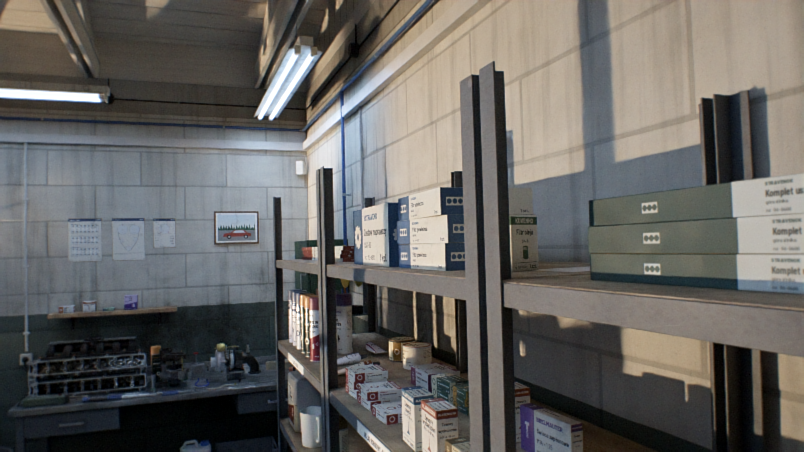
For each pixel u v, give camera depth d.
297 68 3.129
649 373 1.201
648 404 1.203
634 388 1.242
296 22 3.013
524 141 1.634
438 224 1.146
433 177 2.237
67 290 3.878
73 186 3.917
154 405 4.044
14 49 3.833
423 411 1.149
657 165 1.173
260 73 4.045
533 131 1.591
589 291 0.600
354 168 3.269
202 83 4.273
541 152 1.557
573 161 1.430
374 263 1.522
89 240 3.936
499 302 0.765
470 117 0.835
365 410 1.496
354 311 3.024
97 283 3.946
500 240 0.765
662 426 1.167
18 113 3.813
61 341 3.535
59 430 3.231
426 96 2.288
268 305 4.363
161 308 3.930
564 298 0.640
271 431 4.330
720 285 0.559
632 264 0.671
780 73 0.920
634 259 0.668
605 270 0.715
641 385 1.222
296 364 2.200
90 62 3.660
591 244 0.733
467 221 0.849
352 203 3.321
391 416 1.373
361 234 1.641
